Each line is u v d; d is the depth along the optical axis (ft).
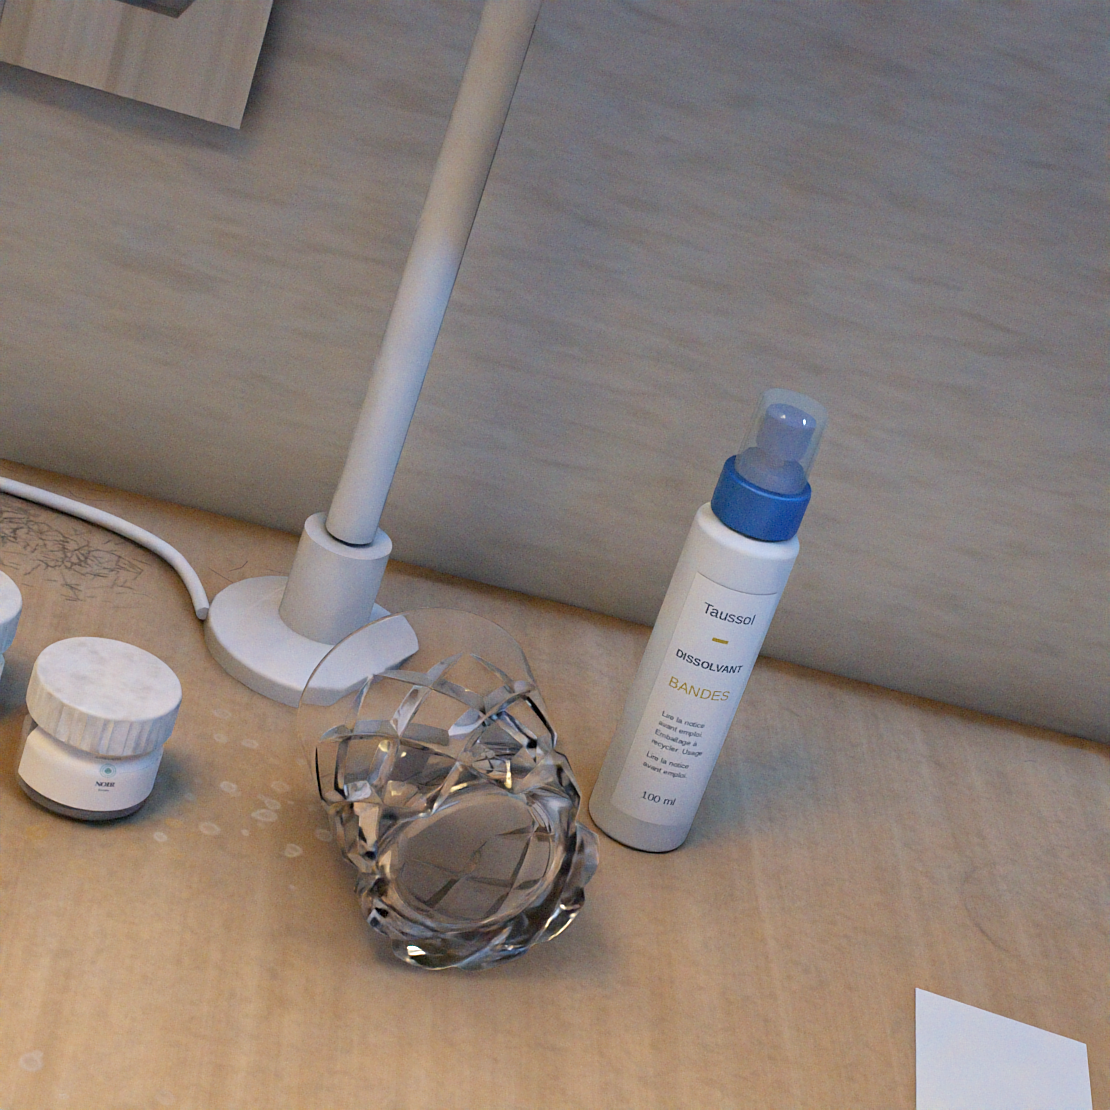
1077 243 3.517
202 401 3.585
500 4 3.027
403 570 3.663
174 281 3.509
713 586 3.102
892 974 3.198
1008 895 3.422
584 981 3.008
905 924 3.296
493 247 3.499
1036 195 3.486
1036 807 3.630
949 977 3.228
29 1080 2.618
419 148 3.437
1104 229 3.509
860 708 3.715
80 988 2.751
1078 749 3.802
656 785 3.212
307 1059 2.761
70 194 3.454
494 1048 2.863
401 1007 2.875
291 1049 2.766
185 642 3.351
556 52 3.386
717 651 3.132
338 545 3.316
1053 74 3.416
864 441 3.634
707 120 3.430
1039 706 3.824
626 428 3.617
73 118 3.410
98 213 3.466
